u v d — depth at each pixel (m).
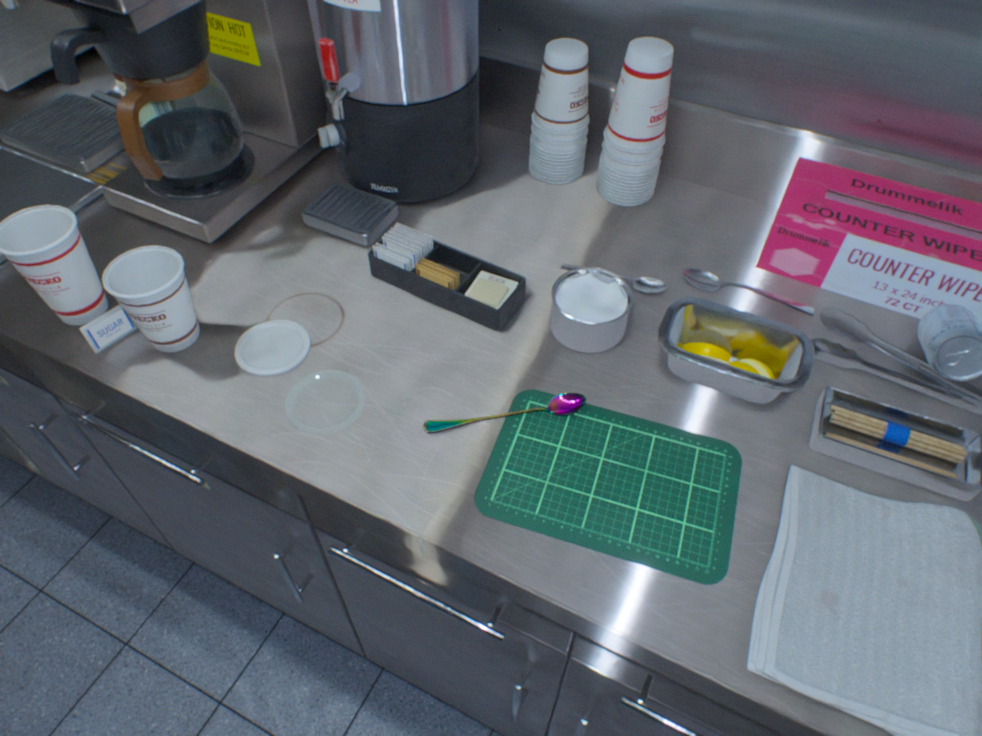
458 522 0.726
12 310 0.916
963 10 0.819
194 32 0.867
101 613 1.572
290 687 1.475
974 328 0.777
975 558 0.662
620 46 1.037
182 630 1.549
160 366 0.857
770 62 0.956
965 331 0.775
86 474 1.393
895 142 0.954
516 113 1.180
